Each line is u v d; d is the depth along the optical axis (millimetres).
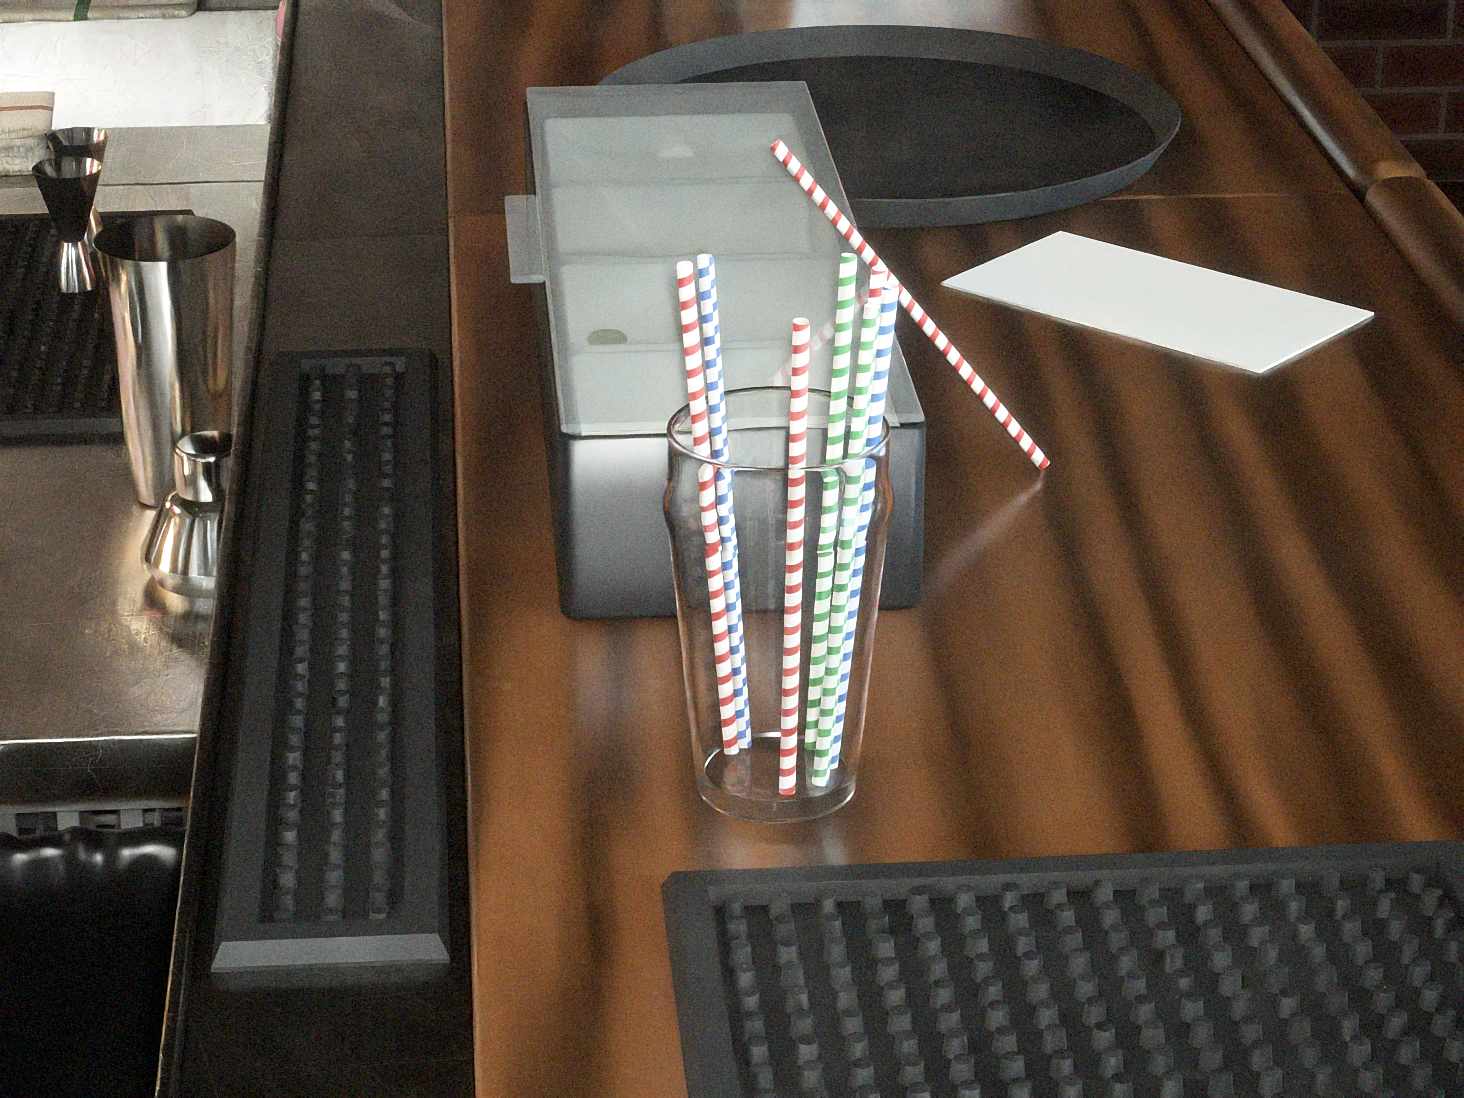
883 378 1295
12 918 1959
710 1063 1170
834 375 1327
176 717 2021
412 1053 1216
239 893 1297
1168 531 1593
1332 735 1410
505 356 1793
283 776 1388
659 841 1330
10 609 2153
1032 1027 1207
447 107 2187
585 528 1486
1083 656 1475
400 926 1276
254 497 1658
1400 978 1236
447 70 2259
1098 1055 1191
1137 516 1609
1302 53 2246
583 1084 1177
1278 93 2220
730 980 1235
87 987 1989
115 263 2217
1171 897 1288
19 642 2111
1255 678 1457
